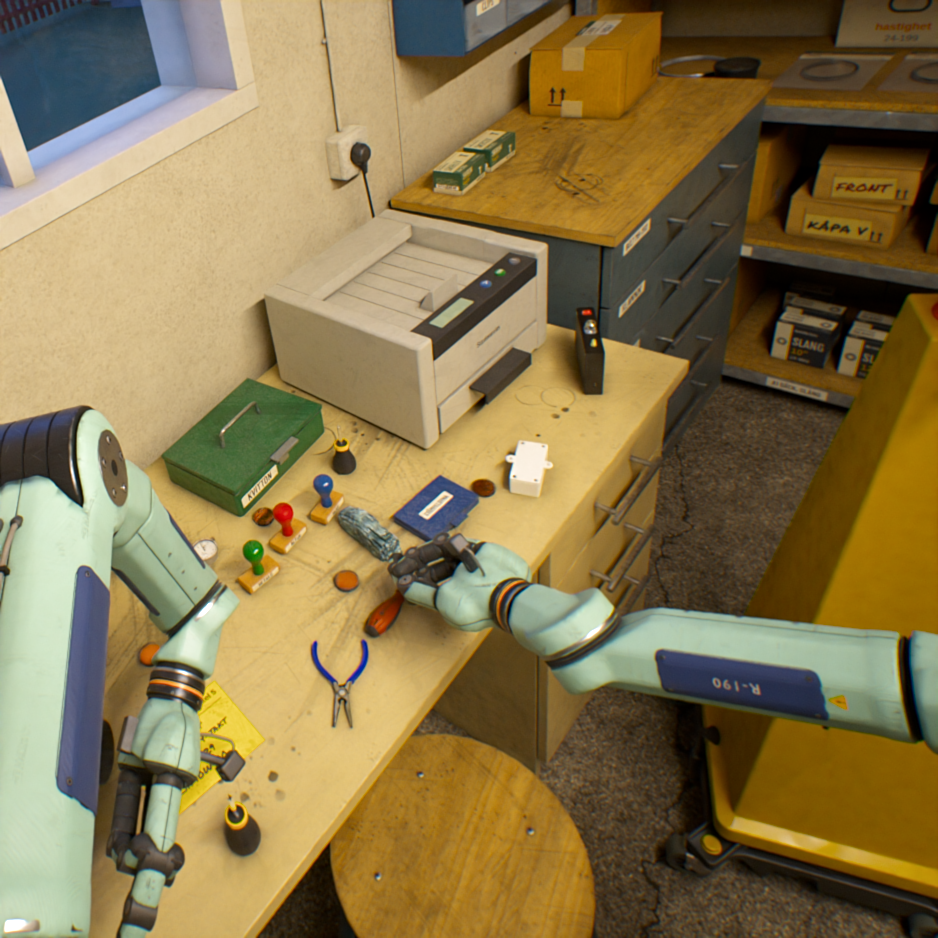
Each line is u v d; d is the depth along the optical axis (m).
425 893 1.005
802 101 1.740
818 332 2.010
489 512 1.147
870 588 0.994
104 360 1.306
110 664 1.088
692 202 1.601
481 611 0.862
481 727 1.566
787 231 1.938
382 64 1.585
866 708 0.582
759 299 2.334
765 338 2.193
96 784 0.438
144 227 1.288
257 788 0.902
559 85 1.800
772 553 1.786
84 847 0.409
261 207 1.460
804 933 1.243
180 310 1.391
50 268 1.188
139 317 1.332
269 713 0.973
